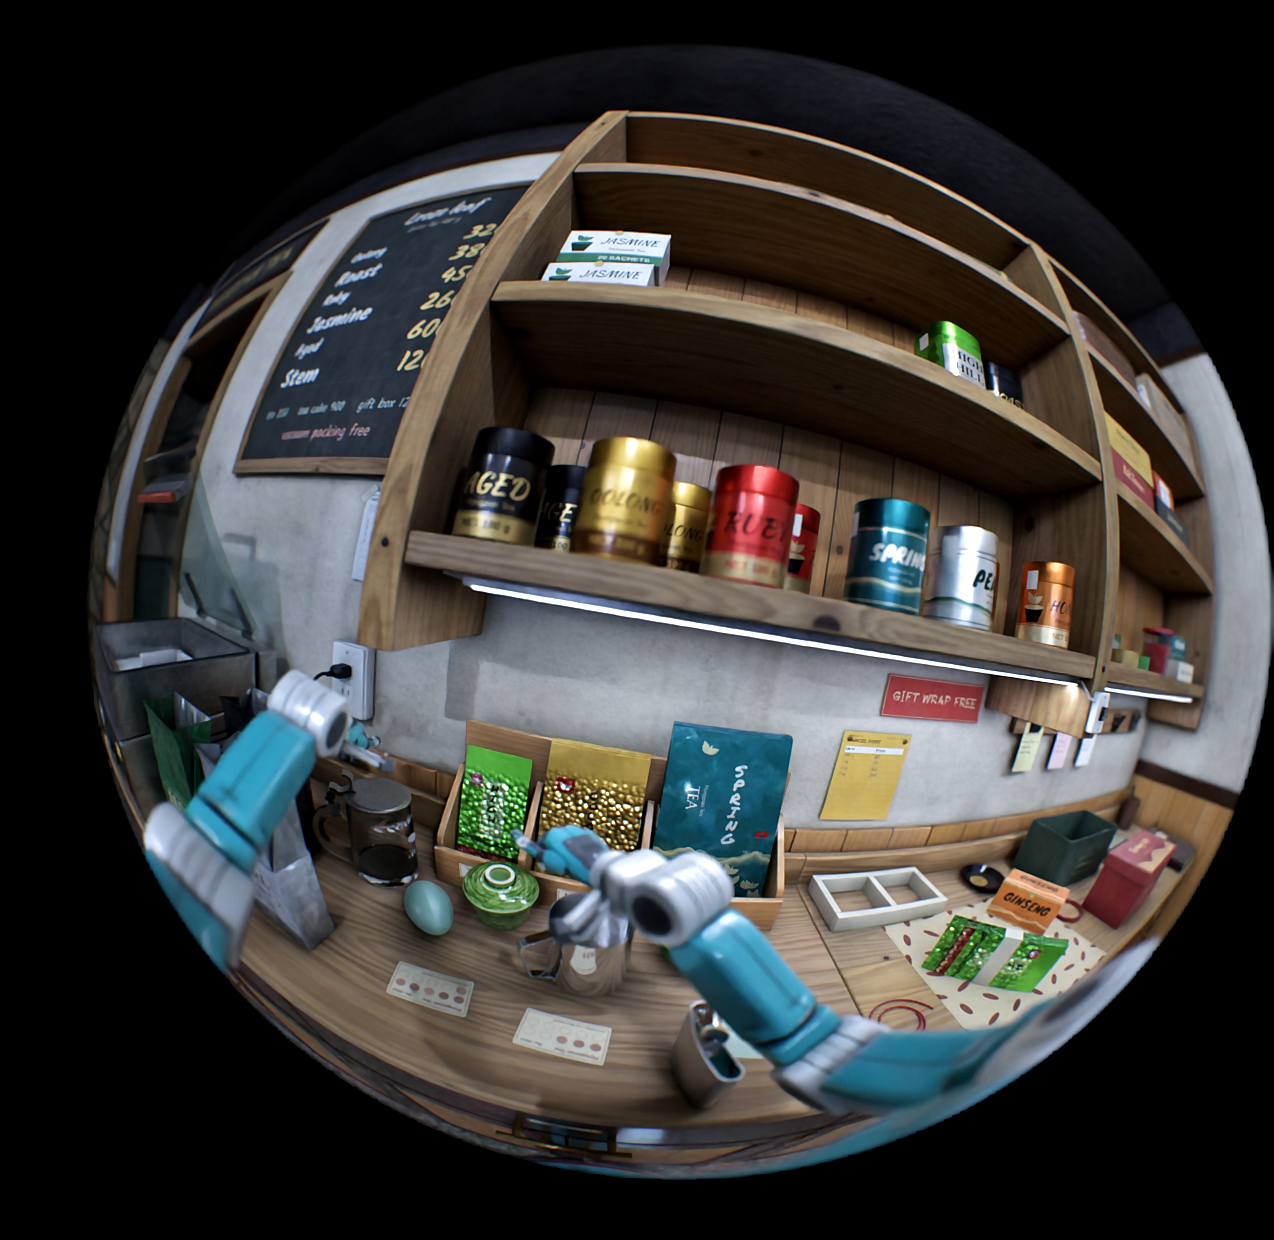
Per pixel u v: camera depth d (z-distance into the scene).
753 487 0.364
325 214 0.455
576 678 0.567
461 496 0.356
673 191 0.362
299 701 0.223
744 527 0.365
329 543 0.536
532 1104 0.122
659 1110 0.142
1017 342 0.465
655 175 0.330
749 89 0.337
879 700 0.592
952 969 0.302
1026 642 0.365
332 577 0.539
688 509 0.463
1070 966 0.210
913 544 0.363
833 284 0.513
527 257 0.351
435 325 0.522
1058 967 0.224
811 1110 0.131
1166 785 0.497
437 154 0.483
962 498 0.579
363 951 0.237
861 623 0.352
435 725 0.557
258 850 0.131
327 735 0.234
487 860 0.424
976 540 0.374
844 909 0.490
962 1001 0.245
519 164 0.517
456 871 0.415
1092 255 0.386
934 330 0.418
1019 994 0.212
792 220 0.388
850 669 0.588
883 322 0.564
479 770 0.485
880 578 0.369
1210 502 0.412
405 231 0.499
